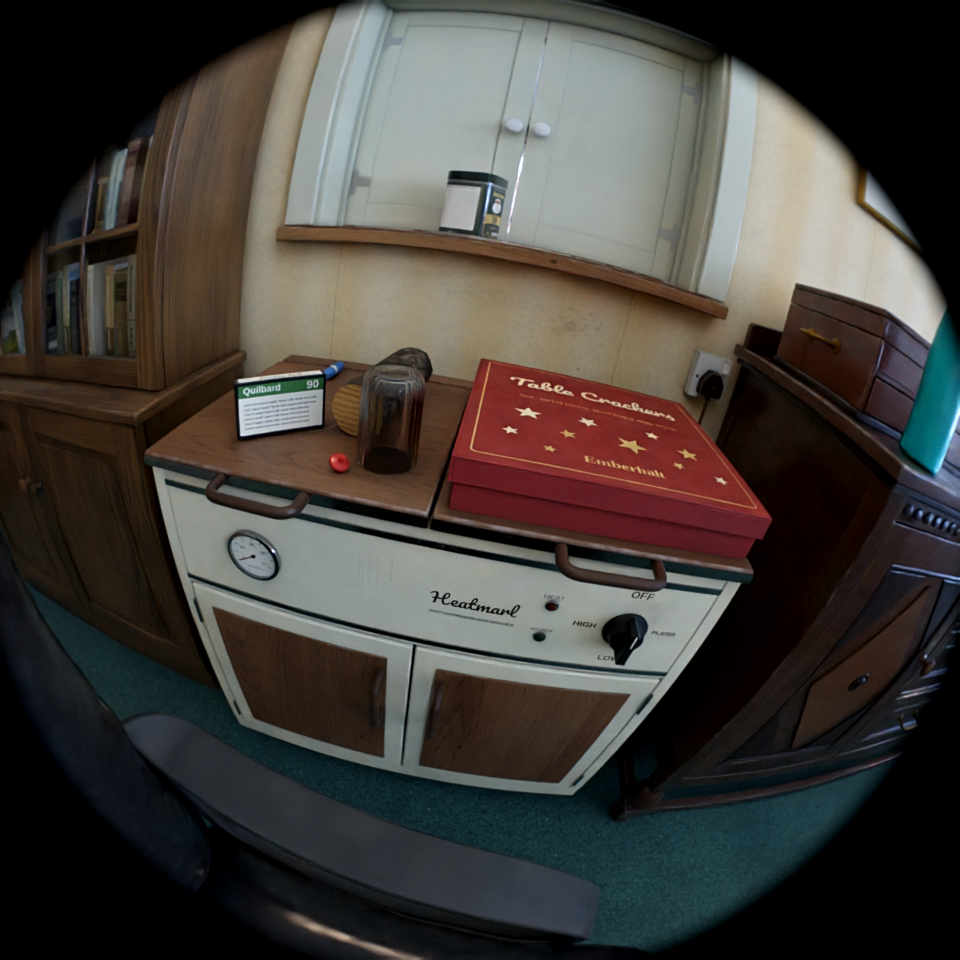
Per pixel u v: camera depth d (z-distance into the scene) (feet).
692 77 1.747
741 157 1.769
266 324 2.698
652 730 3.336
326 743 2.364
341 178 2.367
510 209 2.497
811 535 1.583
